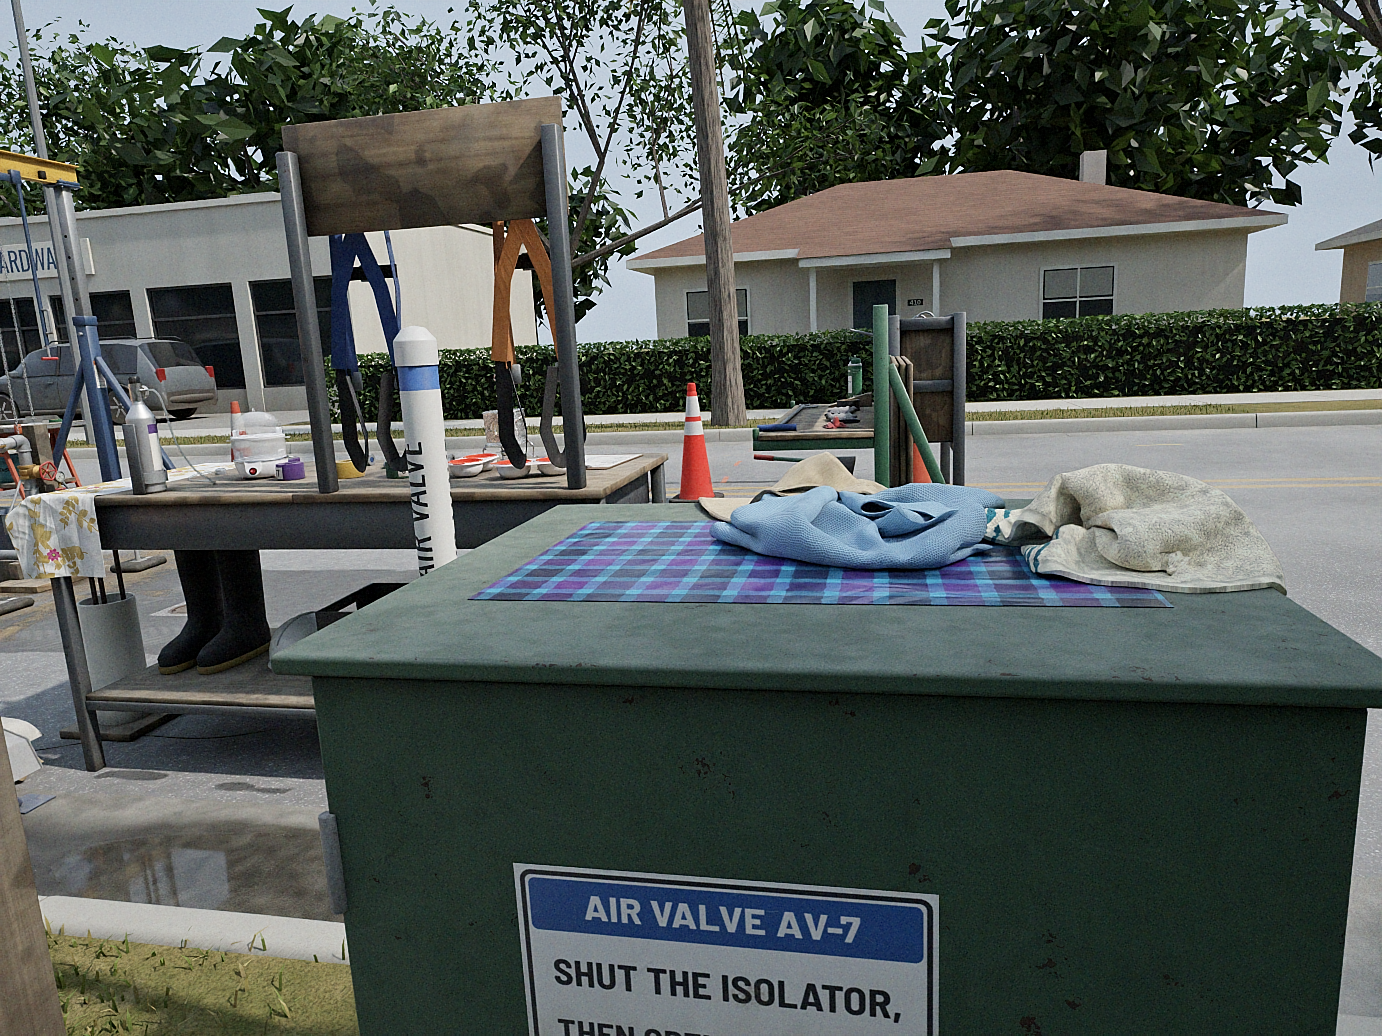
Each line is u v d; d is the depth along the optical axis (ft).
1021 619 1.835
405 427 3.657
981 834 1.661
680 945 1.834
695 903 1.808
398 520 7.909
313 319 7.667
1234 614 1.800
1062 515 2.291
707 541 2.692
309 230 7.598
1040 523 2.228
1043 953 1.682
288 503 8.098
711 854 1.781
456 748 1.852
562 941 1.890
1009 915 1.681
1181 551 2.086
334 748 1.913
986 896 1.682
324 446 7.823
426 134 7.235
